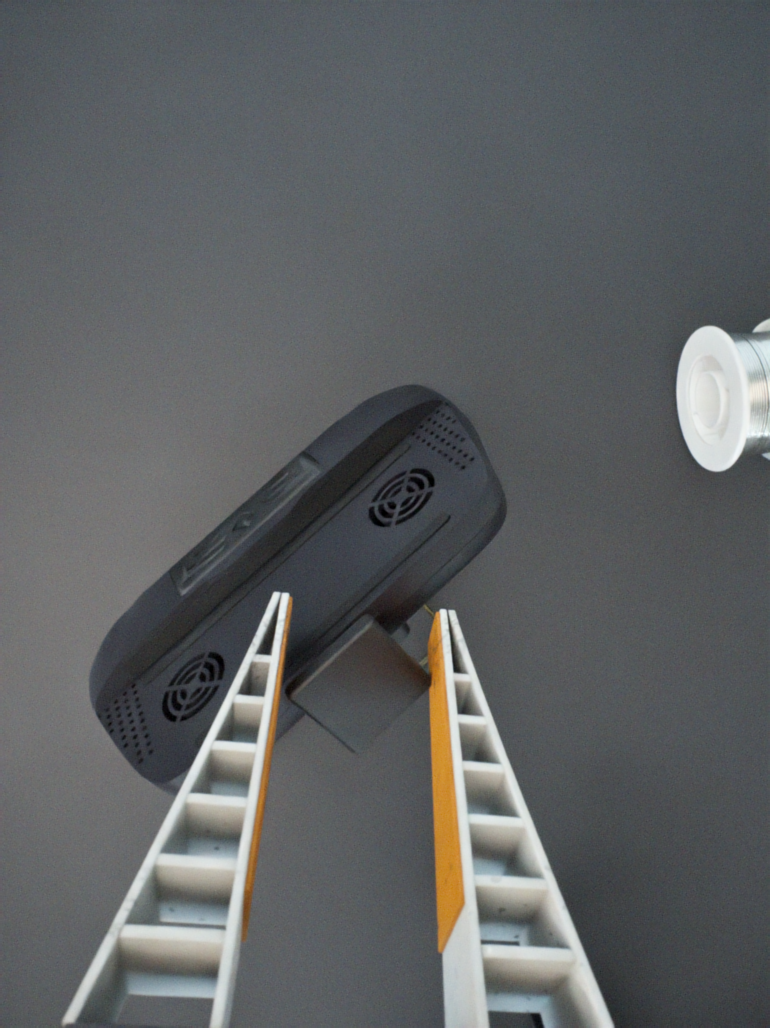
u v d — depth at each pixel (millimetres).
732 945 302
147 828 293
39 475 297
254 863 145
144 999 289
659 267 314
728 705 306
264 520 241
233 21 310
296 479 248
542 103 315
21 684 293
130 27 308
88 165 304
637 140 316
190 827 153
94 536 297
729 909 302
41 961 288
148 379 301
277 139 309
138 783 293
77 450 298
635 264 314
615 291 313
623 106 317
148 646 236
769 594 309
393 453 243
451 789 160
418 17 314
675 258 315
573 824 301
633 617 306
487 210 312
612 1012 298
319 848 295
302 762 297
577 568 306
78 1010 116
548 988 142
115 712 233
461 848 149
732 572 309
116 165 305
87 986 119
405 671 193
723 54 320
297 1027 292
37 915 289
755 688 307
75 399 299
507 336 309
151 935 127
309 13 312
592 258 313
